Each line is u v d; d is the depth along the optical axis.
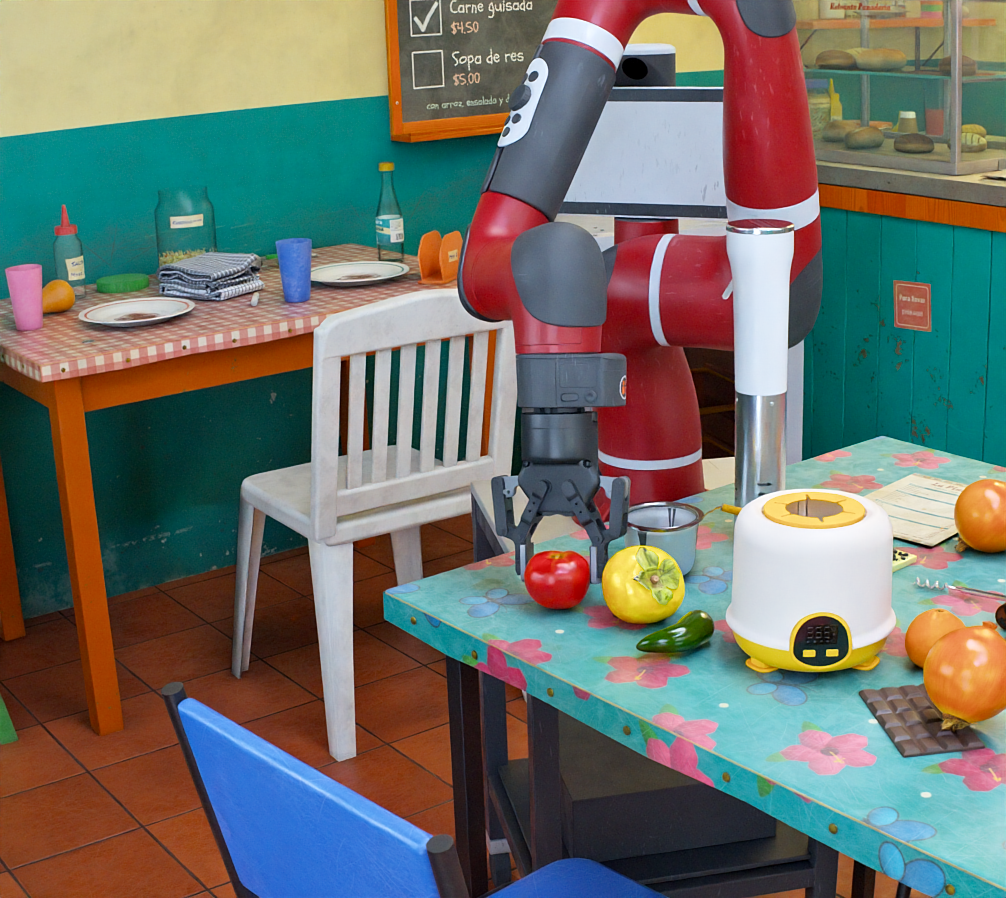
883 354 3.579
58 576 3.547
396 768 2.786
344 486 2.983
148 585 3.692
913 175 3.377
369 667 3.212
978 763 1.185
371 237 3.851
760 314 1.588
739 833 2.076
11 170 3.272
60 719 3.012
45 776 2.783
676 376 1.959
